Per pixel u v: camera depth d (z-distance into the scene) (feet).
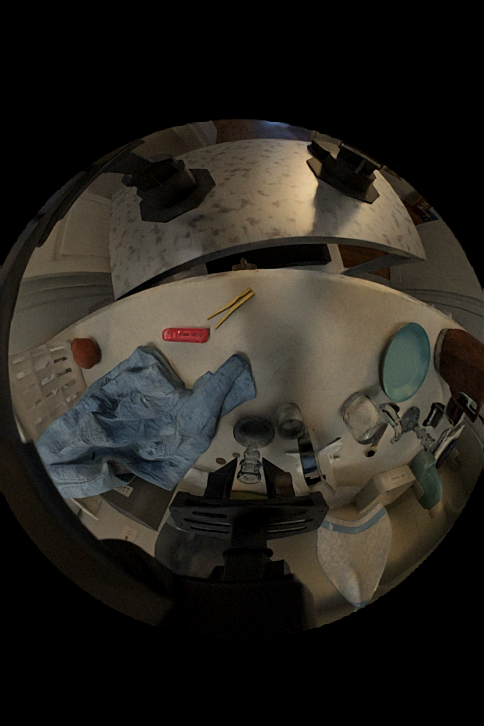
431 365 0.555
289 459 1.019
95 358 0.852
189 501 0.410
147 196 0.459
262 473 1.122
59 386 0.755
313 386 0.781
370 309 0.568
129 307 0.745
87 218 0.638
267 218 0.703
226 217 0.731
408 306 0.486
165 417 0.936
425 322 0.474
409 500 0.836
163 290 0.691
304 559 0.817
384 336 0.600
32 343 0.812
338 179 0.321
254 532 0.302
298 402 0.830
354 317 0.606
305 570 0.680
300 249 2.018
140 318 0.765
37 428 0.467
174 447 0.797
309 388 0.789
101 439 0.611
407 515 0.656
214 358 0.801
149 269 0.946
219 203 0.674
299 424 0.770
